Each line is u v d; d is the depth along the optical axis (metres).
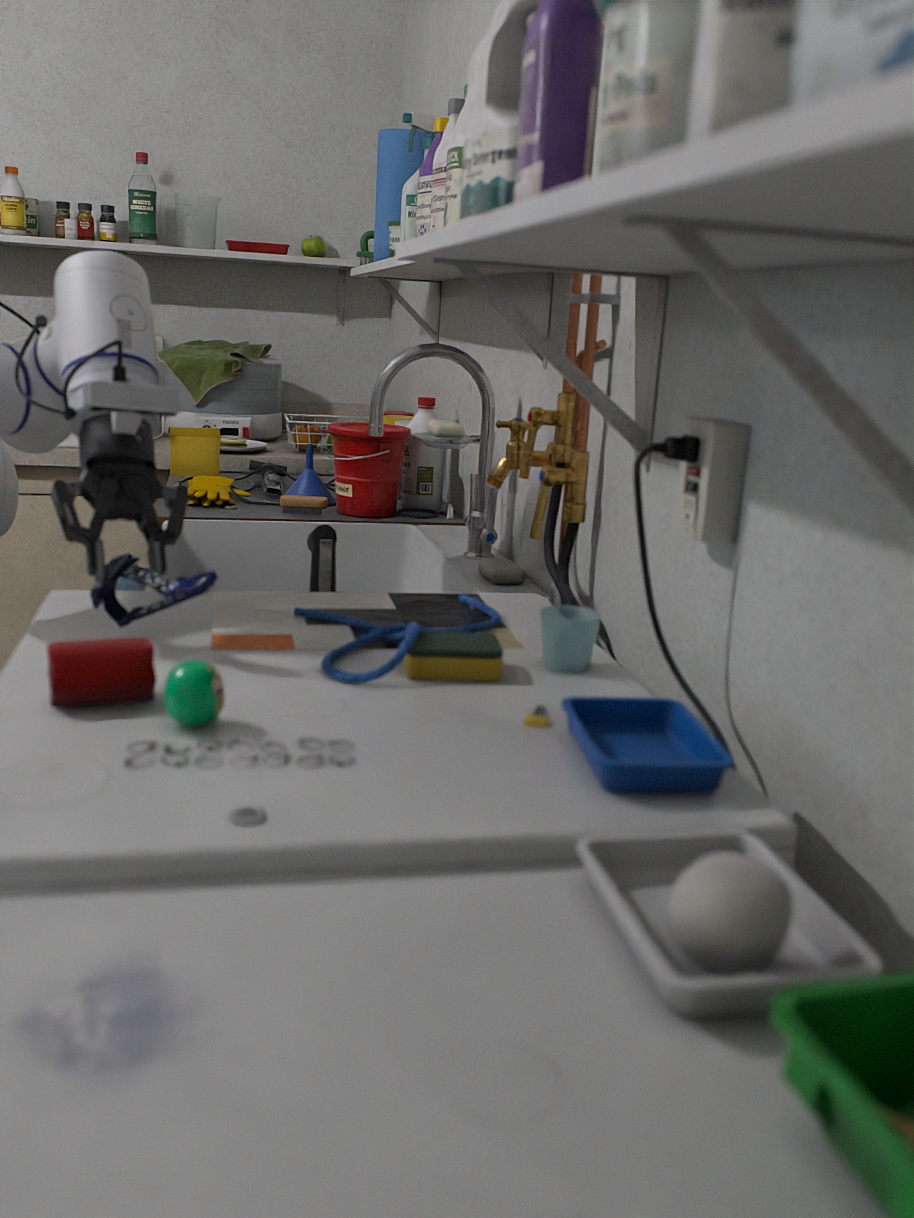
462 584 1.728
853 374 0.877
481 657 1.067
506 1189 0.447
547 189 0.958
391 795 0.807
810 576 0.940
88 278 1.148
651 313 1.289
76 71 2.936
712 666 1.126
